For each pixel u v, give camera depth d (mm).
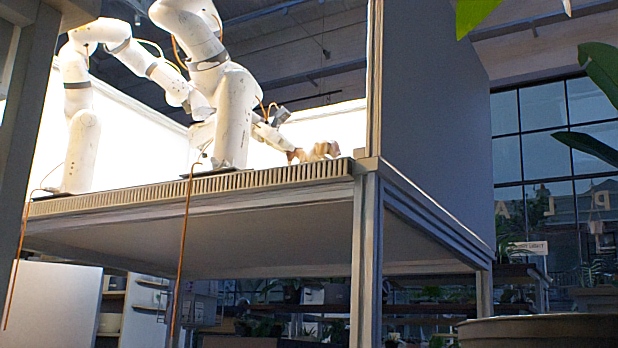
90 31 1801
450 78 1710
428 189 1413
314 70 6751
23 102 699
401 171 1253
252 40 7804
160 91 8566
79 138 1781
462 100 1817
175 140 2873
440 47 1643
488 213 1996
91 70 8718
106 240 2066
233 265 2490
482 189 1949
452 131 1671
